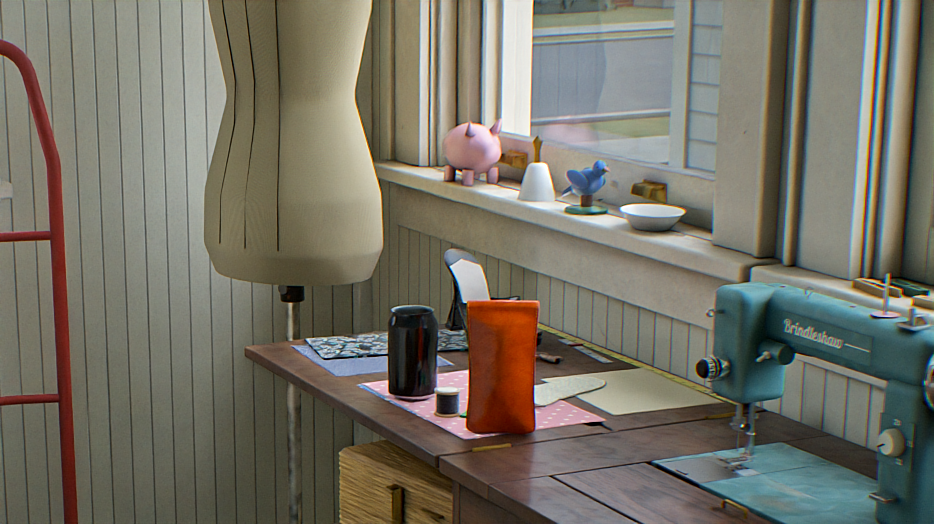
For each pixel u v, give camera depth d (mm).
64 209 3349
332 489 3678
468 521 2175
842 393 2289
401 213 3367
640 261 2648
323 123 3001
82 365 3435
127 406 3486
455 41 3216
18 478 3449
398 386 2433
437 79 3236
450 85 3234
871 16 2143
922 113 2165
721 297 2062
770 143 2334
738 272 2354
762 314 2036
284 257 3038
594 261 2764
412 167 3272
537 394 2437
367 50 3436
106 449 3494
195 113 3386
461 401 2432
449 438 2272
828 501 1983
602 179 2723
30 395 3154
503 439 2260
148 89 3345
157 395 3501
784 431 2256
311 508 3673
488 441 2254
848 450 2172
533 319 2232
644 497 2028
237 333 3524
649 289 2634
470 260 2790
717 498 2017
